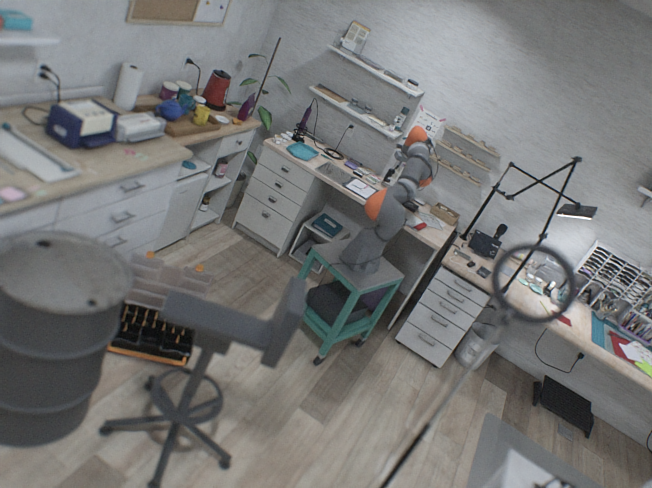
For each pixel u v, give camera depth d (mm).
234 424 2880
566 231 4038
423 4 3922
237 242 4236
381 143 4328
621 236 3918
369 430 3237
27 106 2724
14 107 2668
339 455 3001
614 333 3799
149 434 2639
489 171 4028
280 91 4500
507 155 4023
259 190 4149
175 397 2865
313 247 3375
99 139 2649
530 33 3740
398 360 3882
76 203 2500
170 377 2954
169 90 3515
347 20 4142
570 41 3672
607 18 3562
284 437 2945
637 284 3833
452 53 3949
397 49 4075
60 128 2543
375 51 4135
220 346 2400
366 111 4236
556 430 4001
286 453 2870
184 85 3636
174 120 3334
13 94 2656
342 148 4456
